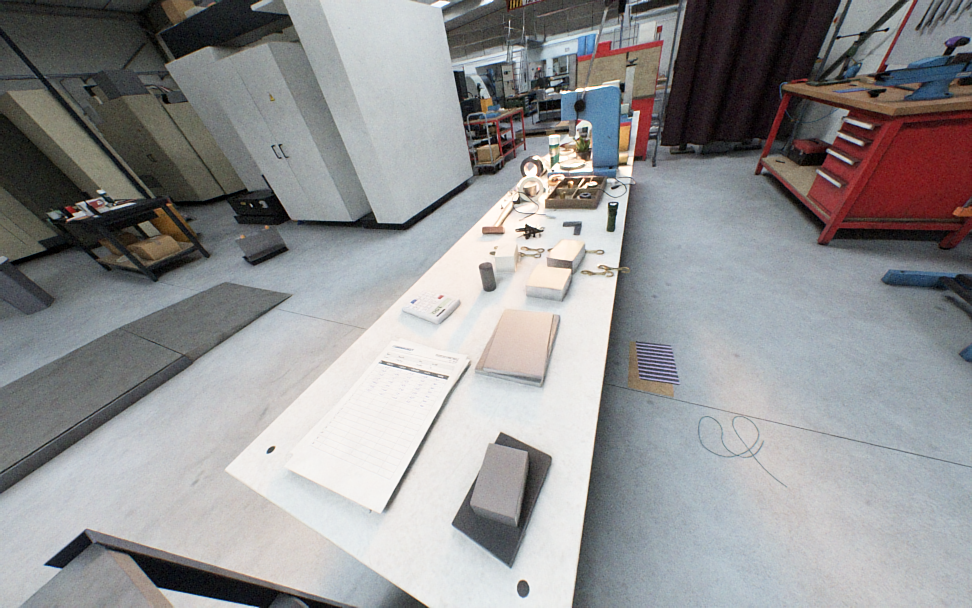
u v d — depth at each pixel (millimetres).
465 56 17353
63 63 7318
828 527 936
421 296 829
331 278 2881
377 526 403
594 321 664
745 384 1364
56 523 1316
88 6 7271
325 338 2119
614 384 1466
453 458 463
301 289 2788
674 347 1595
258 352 2103
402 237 3475
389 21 2944
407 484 441
